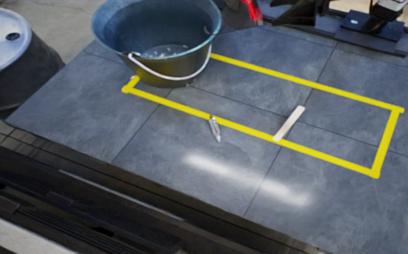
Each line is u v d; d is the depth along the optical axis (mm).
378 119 814
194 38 888
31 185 781
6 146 1574
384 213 687
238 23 560
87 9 2112
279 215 687
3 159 1038
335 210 692
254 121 815
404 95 854
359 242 656
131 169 747
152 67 707
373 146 773
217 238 904
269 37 974
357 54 934
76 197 902
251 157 761
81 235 515
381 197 706
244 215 688
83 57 937
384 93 858
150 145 781
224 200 706
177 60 683
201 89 871
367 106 836
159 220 929
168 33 906
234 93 862
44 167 1026
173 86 858
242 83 880
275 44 958
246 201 704
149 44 926
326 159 756
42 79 1120
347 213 688
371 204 698
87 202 894
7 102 1097
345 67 908
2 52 998
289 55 934
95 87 878
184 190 719
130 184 1469
